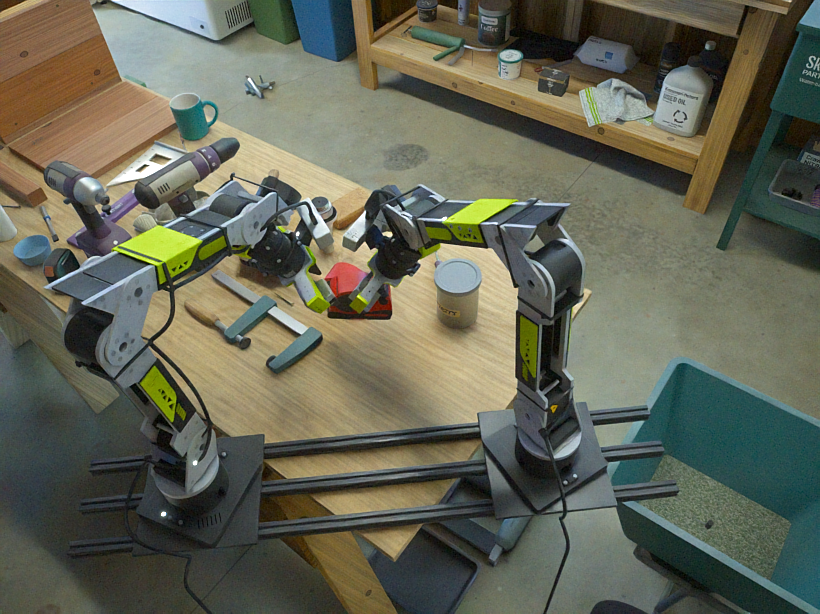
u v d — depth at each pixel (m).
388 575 1.712
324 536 1.293
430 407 1.147
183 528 0.976
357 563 1.401
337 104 3.224
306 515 1.236
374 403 1.157
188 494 0.939
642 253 2.459
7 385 2.174
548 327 0.881
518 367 0.891
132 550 0.973
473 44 3.069
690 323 2.229
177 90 3.377
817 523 1.323
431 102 3.201
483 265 1.370
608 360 2.142
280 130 3.095
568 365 2.135
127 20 3.944
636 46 2.997
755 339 2.173
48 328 1.901
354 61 3.496
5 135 1.730
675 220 2.572
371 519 0.995
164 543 0.977
